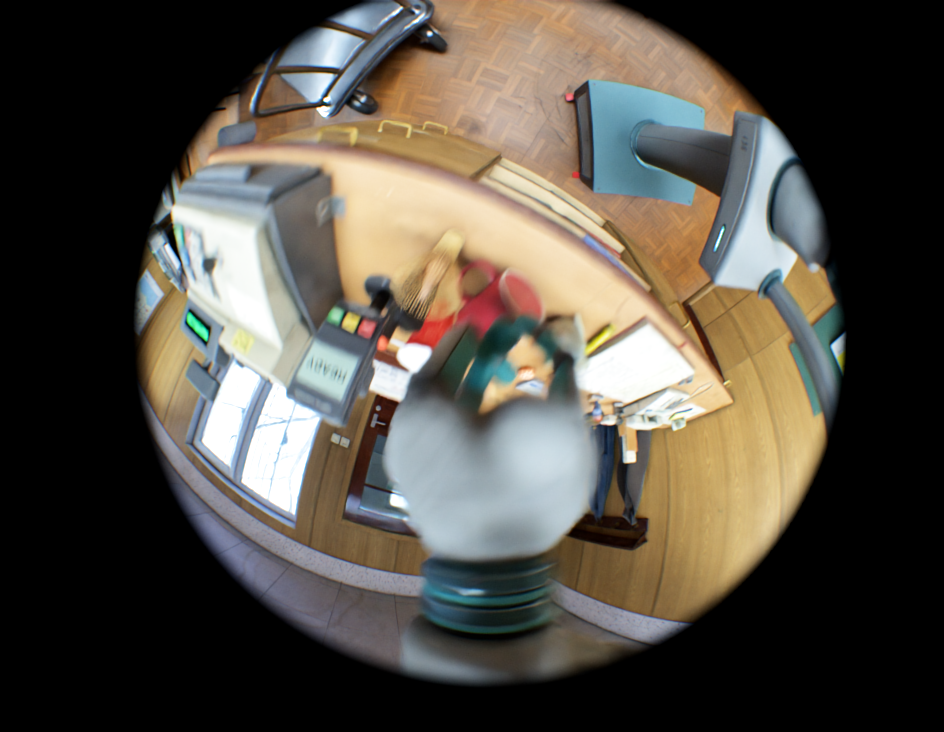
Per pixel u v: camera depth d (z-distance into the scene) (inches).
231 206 3.15
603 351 14.41
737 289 29.80
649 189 20.96
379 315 10.02
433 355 3.93
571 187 33.26
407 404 2.83
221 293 5.30
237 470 27.06
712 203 23.29
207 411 27.15
